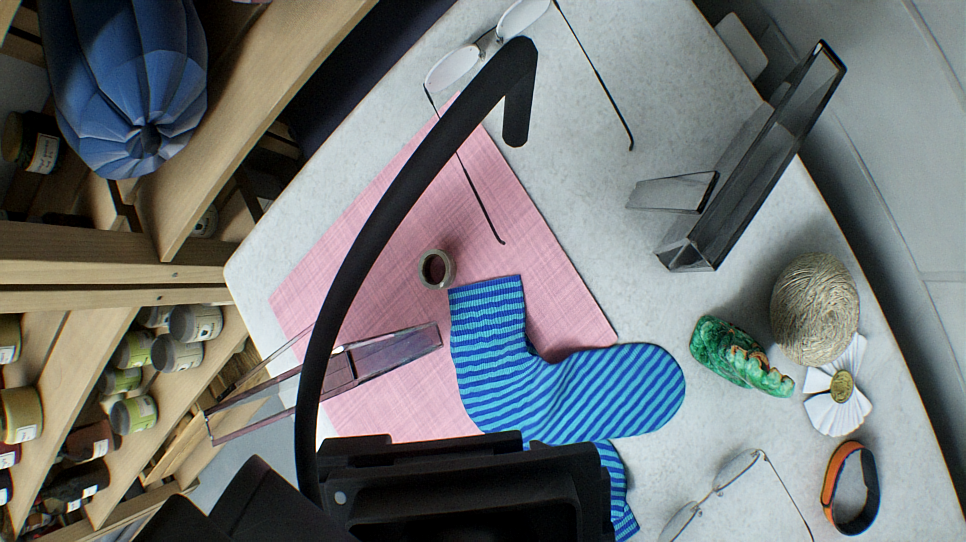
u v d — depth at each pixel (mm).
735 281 442
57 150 606
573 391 466
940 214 356
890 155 397
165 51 421
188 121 500
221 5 559
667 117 458
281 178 1388
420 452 197
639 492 457
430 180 99
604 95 470
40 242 394
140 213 605
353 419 514
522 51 88
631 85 465
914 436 394
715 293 446
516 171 487
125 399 932
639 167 463
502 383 465
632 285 462
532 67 91
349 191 523
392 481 180
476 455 194
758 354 352
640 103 463
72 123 393
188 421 1396
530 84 96
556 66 480
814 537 416
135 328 997
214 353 967
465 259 492
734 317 442
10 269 353
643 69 463
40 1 400
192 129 527
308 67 530
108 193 599
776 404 431
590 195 472
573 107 476
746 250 440
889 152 397
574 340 469
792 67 493
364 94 1065
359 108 524
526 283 479
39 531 1024
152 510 1355
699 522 443
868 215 494
